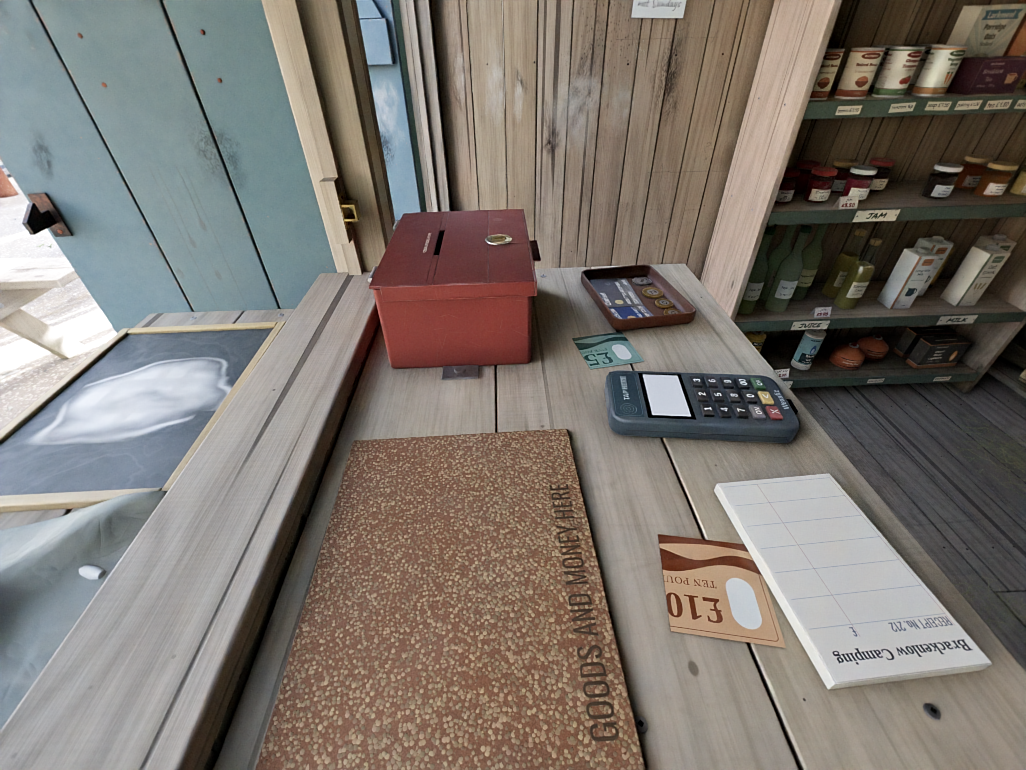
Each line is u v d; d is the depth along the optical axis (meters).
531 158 1.482
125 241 0.690
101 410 0.454
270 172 0.663
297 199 0.691
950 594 0.293
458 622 0.282
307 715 0.246
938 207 1.332
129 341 0.557
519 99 1.377
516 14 1.251
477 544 0.325
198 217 0.684
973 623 0.278
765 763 0.229
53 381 2.017
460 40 1.283
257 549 0.306
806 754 0.231
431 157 1.419
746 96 1.390
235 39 0.567
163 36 0.554
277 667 0.268
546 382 0.479
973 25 1.191
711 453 0.394
